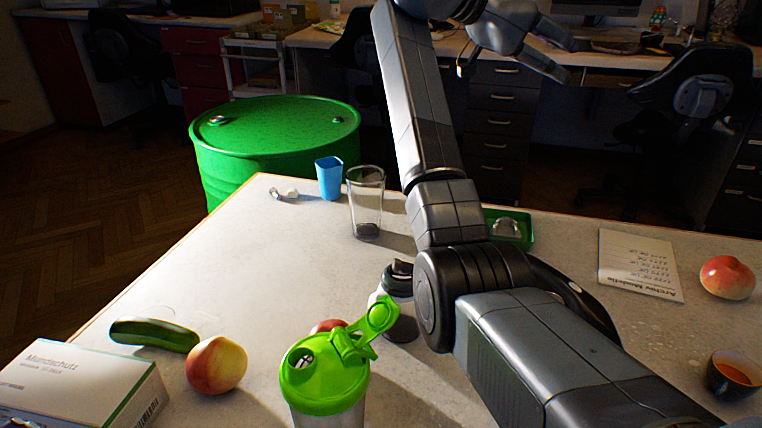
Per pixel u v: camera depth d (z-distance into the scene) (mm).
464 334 369
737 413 639
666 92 2053
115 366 598
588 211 2747
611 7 2702
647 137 2343
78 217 2648
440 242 461
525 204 2814
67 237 2472
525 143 2511
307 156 1370
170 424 618
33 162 3282
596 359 276
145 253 2353
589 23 2852
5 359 1760
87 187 2963
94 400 554
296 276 889
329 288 859
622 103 3041
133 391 573
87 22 3425
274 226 1042
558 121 3349
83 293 2087
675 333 768
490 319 332
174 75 3426
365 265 920
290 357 456
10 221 2606
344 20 3052
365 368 469
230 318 790
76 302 2036
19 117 3495
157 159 3341
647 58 2140
